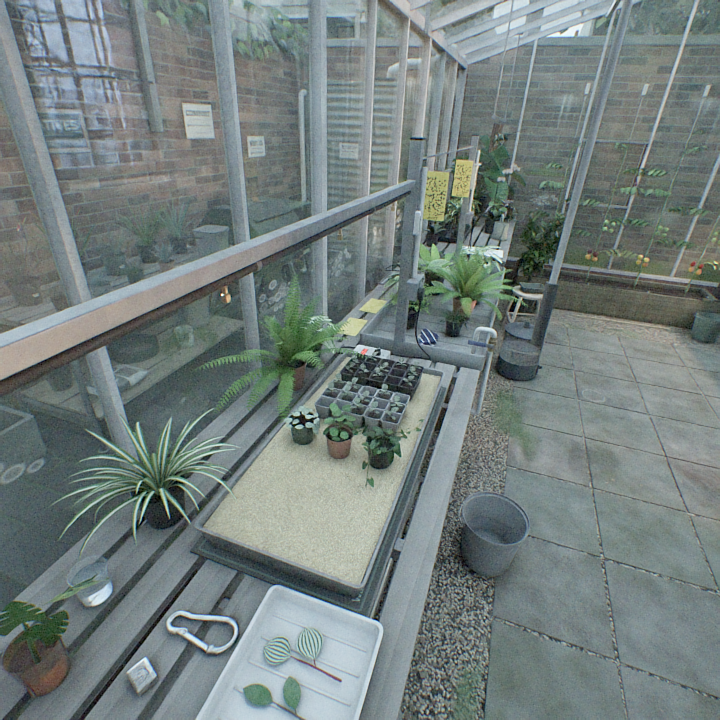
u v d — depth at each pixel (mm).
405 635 776
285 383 1329
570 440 2610
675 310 4181
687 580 1814
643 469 2409
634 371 3407
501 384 3154
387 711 675
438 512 1027
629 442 2616
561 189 4204
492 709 1382
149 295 445
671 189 3932
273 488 988
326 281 2012
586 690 1440
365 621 767
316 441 1139
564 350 3686
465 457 2442
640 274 4592
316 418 1127
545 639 1579
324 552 852
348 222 941
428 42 2871
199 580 852
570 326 4161
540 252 3884
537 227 4120
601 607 1695
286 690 687
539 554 1896
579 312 4496
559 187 4119
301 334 1431
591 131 622
